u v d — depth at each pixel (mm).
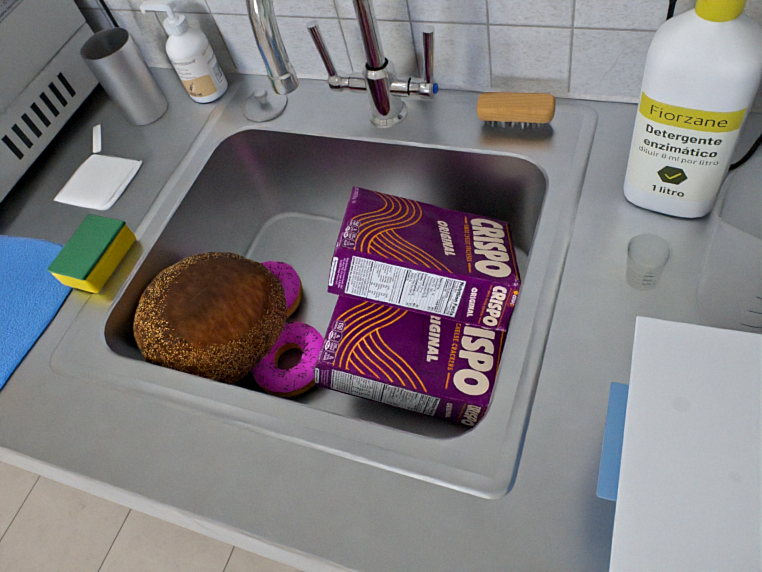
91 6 970
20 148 898
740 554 403
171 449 639
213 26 921
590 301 646
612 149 755
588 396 591
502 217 870
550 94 775
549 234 699
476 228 792
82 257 762
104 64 859
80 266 754
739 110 556
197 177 866
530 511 543
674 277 644
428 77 777
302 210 1014
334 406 820
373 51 766
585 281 660
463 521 549
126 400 682
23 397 709
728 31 518
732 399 458
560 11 725
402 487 575
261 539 581
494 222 815
